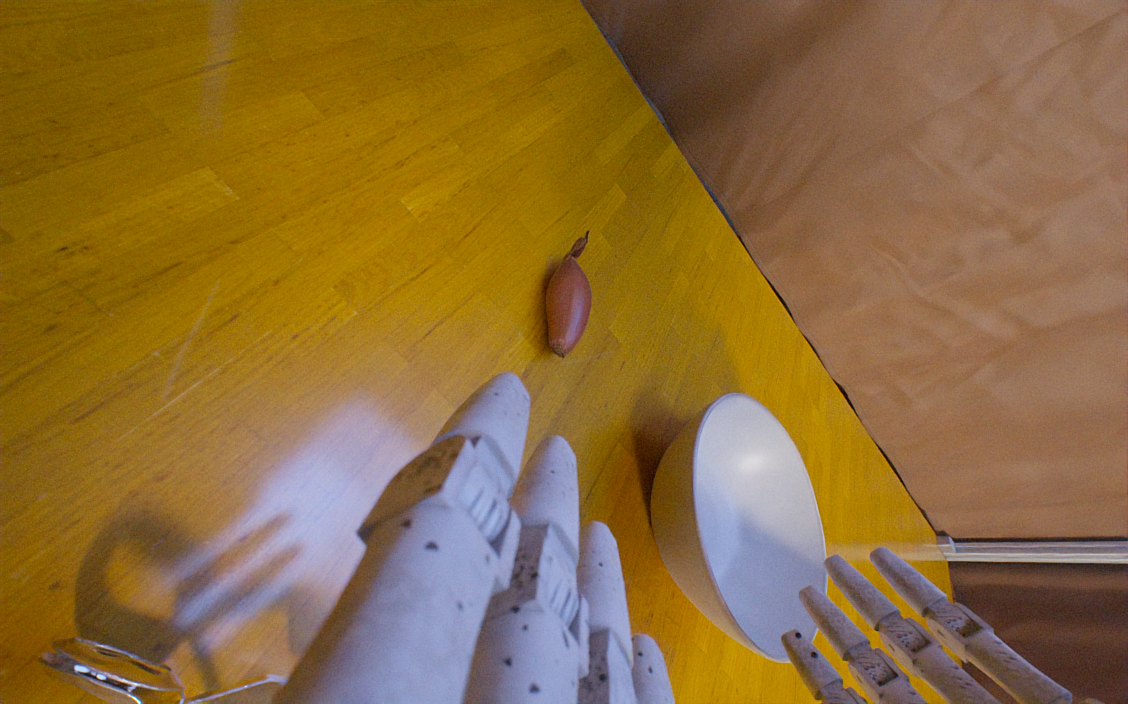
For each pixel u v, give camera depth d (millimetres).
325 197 230
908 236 495
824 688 185
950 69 405
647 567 299
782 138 489
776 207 535
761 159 511
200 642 154
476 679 51
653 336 383
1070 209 428
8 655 128
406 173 267
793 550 343
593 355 326
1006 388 551
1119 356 485
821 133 474
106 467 152
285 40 242
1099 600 604
